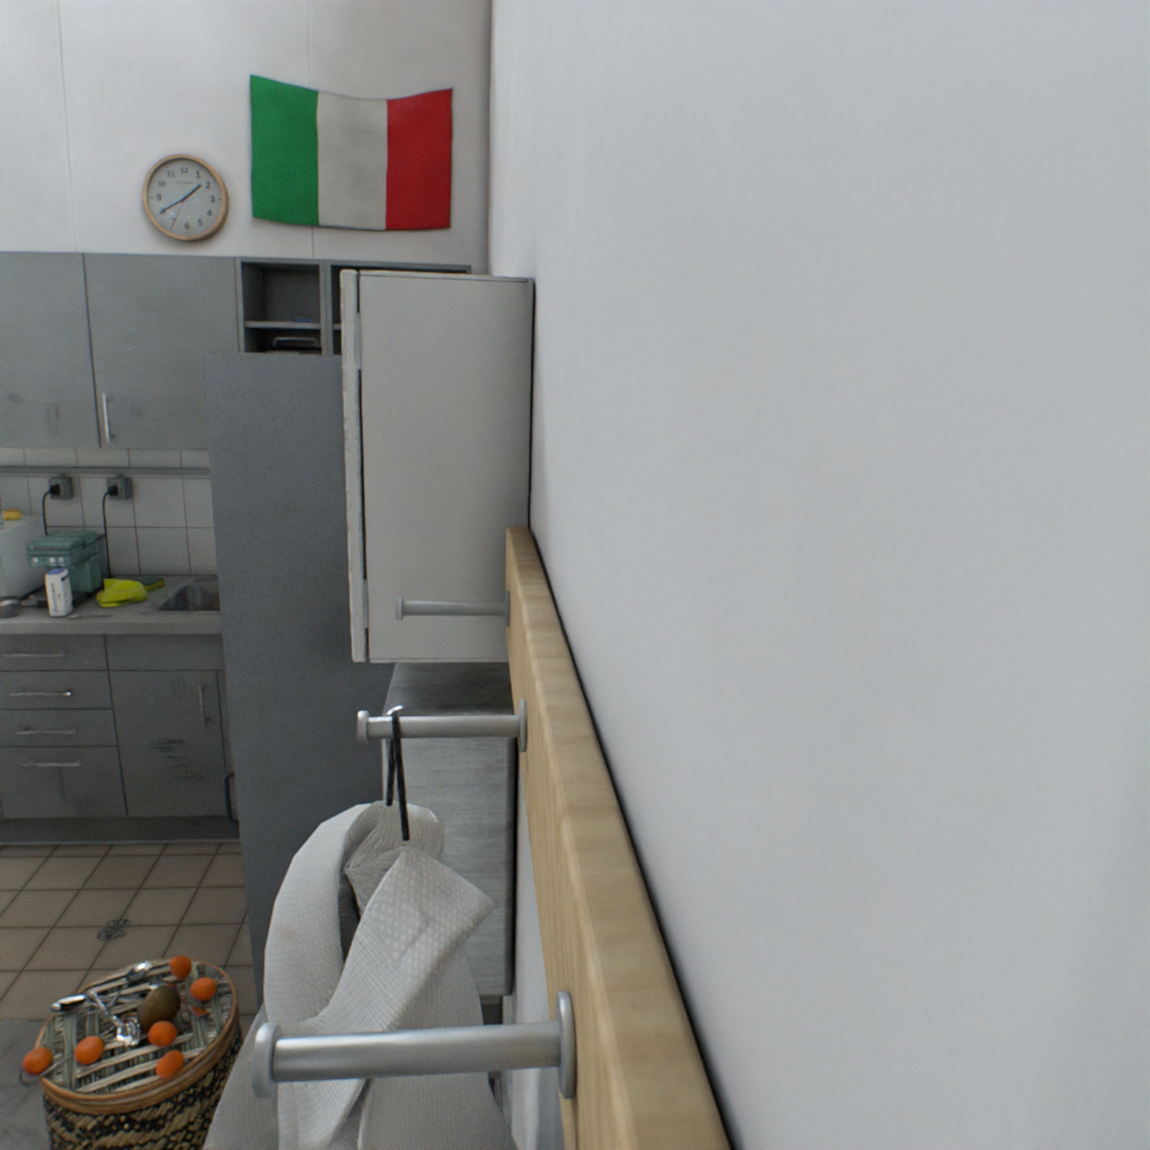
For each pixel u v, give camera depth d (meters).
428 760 0.772
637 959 0.168
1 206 2.848
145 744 2.835
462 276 0.586
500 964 0.841
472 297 0.590
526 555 0.516
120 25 2.750
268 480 1.406
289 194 2.939
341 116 2.880
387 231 3.040
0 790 2.812
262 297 2.997
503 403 0.613
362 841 0.403
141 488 3.166
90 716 2.785
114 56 2.773
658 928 0.179
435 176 3.007
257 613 1.463
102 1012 1.623
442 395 0.606
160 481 3.168
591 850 0.206
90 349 2.713
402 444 0.611
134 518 3.191
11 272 2.619
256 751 1.530
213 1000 1.718
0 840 2.927
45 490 3.120
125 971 1.801
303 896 0.401
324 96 2.874
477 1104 0.370
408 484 0.619
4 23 2.699
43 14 2.709
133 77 2.798
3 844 2.930
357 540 0.625
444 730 0.358
